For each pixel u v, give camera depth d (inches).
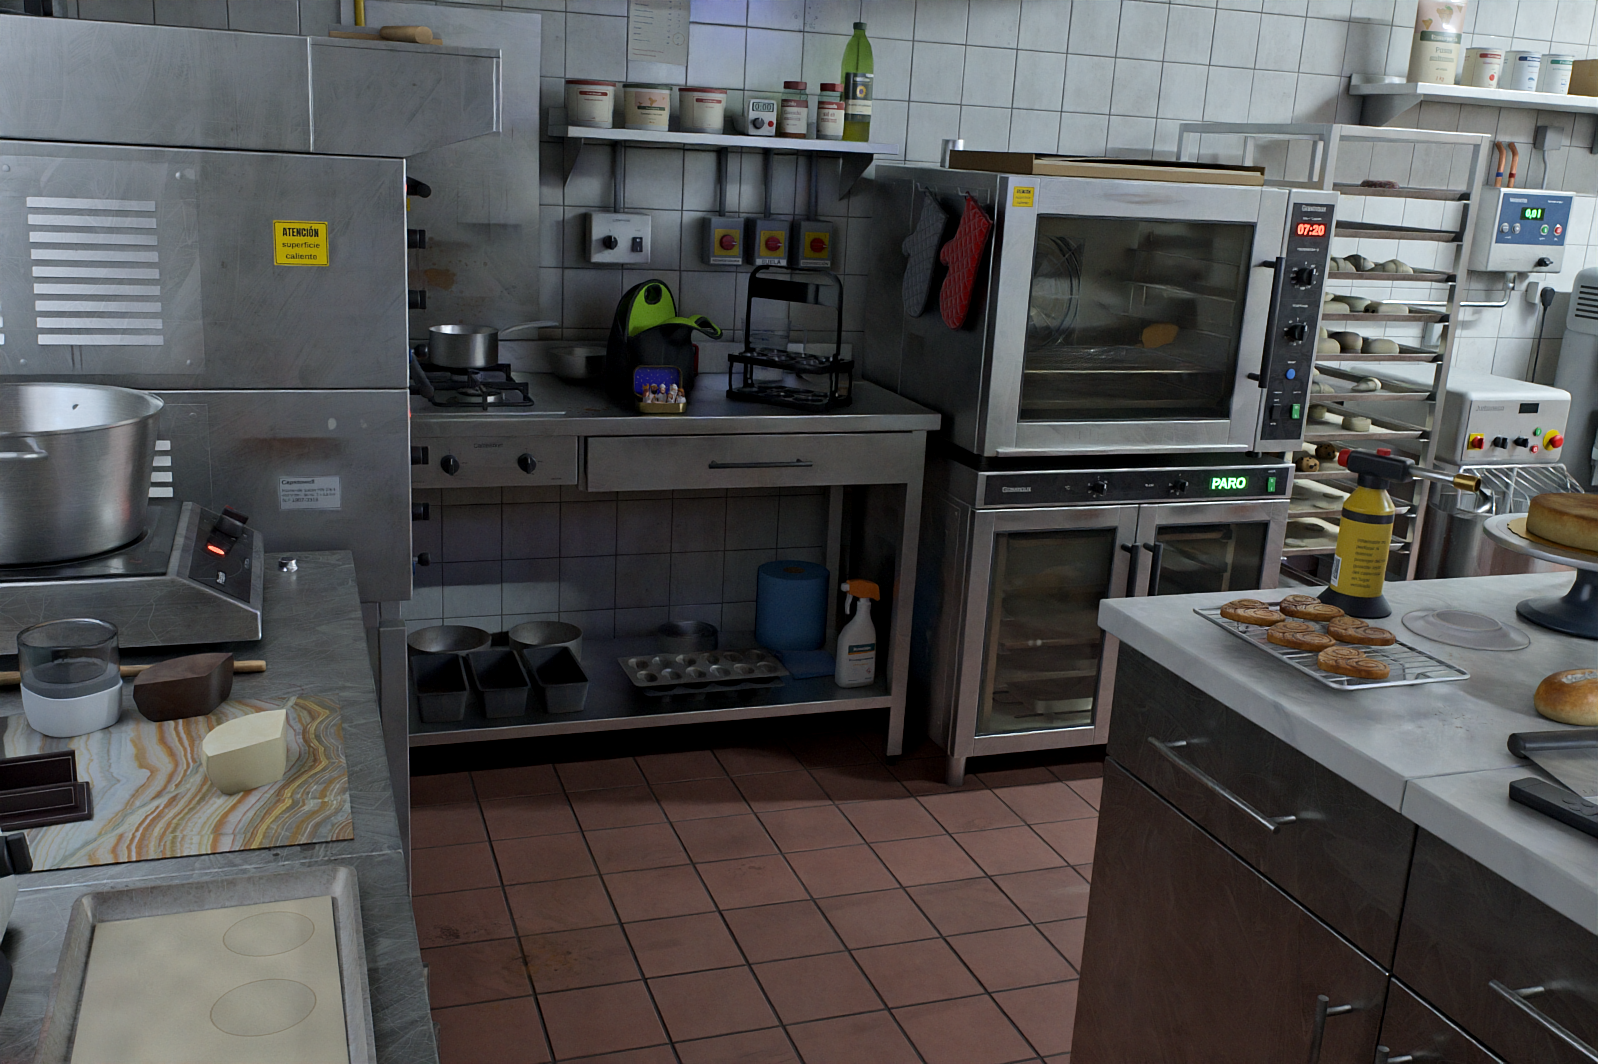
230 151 74.98
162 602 62.20
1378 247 171.69
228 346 77.43
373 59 76.04
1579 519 75.35
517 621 148.75
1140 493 133.25
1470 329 179.54
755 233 143.30
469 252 137.13
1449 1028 57.09
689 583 153.96
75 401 70.10
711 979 104.14
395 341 80.21
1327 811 63.42
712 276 145.85
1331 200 130.99
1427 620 76.89
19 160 71.90
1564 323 184.25
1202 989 72.81
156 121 73.47
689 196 142.93
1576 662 72.72
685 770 138.30
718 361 147.56
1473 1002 55.86
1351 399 142.17
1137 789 77.80
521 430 119.58
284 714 53.35
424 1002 39.29
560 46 135.18
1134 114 156.53
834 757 143.13
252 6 125.90
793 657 146.26
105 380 75.89
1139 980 78.31
